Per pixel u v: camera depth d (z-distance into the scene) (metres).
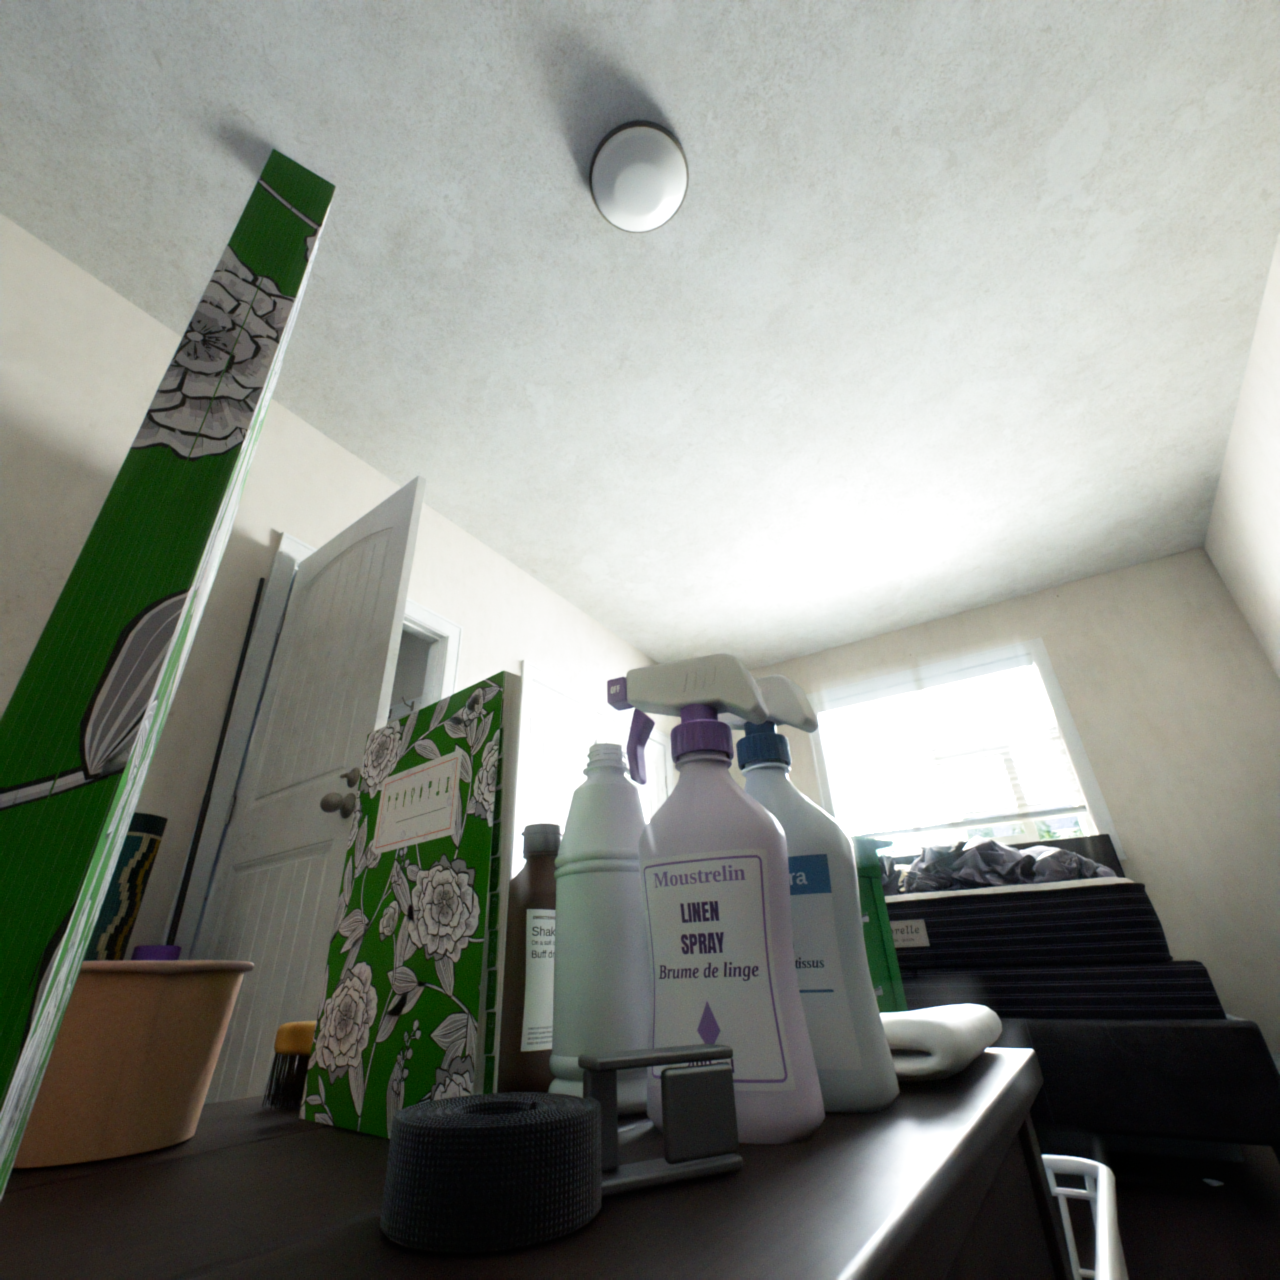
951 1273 0.267
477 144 1.947
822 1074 0.322
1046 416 2.965
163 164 1.973
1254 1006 3.070
